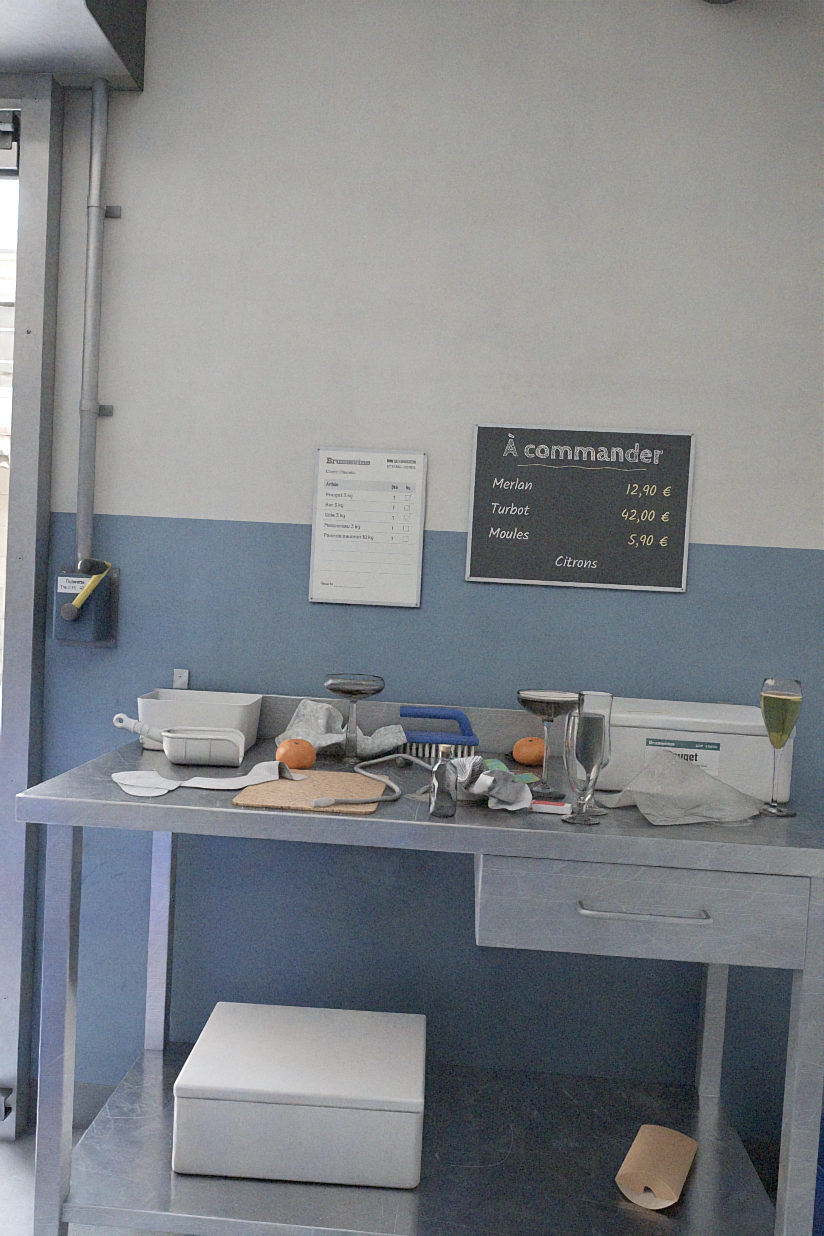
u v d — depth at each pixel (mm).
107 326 1902
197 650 1918
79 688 1937
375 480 1873
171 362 1897
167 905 1857
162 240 1888
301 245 1871
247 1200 1434
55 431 1918
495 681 1883
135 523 1915
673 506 1839
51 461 1916
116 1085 1967
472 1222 1411
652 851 1279
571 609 1868
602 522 1848
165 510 1910
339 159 1859
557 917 1303
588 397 1849
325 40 1852
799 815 1460
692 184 1820
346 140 1857
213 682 1919
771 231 1814
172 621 1919
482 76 1836
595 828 1313
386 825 1301
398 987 1921
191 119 1874
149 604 1920
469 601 1880
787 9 1795
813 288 1814
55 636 1858
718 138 1813
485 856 1306
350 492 1877
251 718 1743
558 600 1869
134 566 1919
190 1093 1480
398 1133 1473
